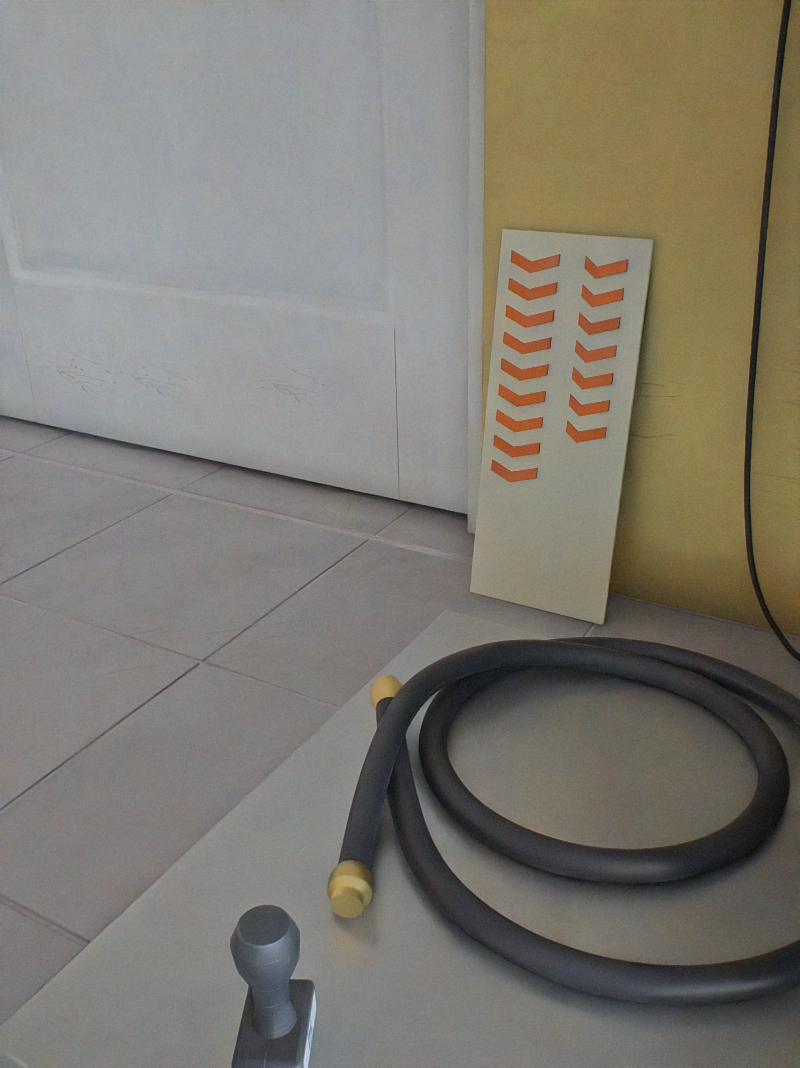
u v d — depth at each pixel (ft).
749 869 1.797
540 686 2.316
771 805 1.863
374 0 3.586
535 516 3.467
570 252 3.211
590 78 3.005
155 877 2.452
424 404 4.090
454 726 2.191
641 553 3.519
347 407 4.290
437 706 2.159
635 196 3.070
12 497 4.547
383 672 2.384
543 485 3.428
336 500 4.424
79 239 4.710
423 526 4.167
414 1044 1.503
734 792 1.979
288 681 3.186
